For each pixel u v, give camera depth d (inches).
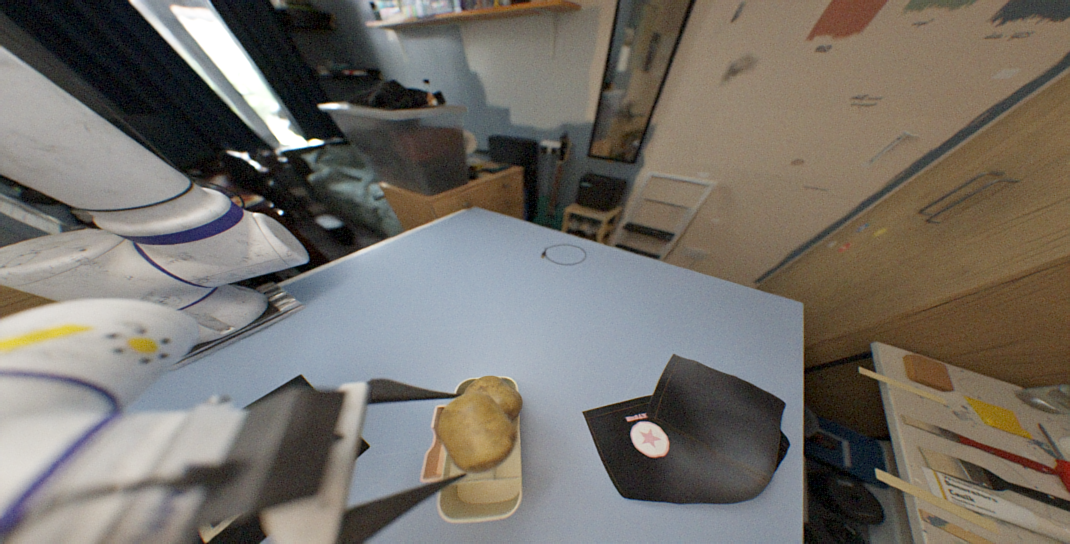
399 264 32.93
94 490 3.51
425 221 57.36
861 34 32.67
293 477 4.64
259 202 56.28
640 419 18.02
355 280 30.40
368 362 21.88
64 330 6.82
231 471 4.55
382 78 82.24
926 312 25.03
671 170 56.70
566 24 47.67
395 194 55.28
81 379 6.08
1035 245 20.05
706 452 16.54
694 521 14.23
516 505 12.36
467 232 39.51
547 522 14.18
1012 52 28.63
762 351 22.91
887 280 30.47
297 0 70.10
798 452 16.84
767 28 36.14
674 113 48.91
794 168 45.57
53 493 4.48
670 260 75.03
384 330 24.58
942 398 23.81
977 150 31.56
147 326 8.29
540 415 18.58
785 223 52.56
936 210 30.98
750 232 57.48
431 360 22.06
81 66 57.65
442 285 29.75
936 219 30.09
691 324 25.32
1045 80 28.79
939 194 32.25
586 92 54.26
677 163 55.02
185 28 69.35
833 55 34.91
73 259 14.76
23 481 4.12
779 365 21.82
